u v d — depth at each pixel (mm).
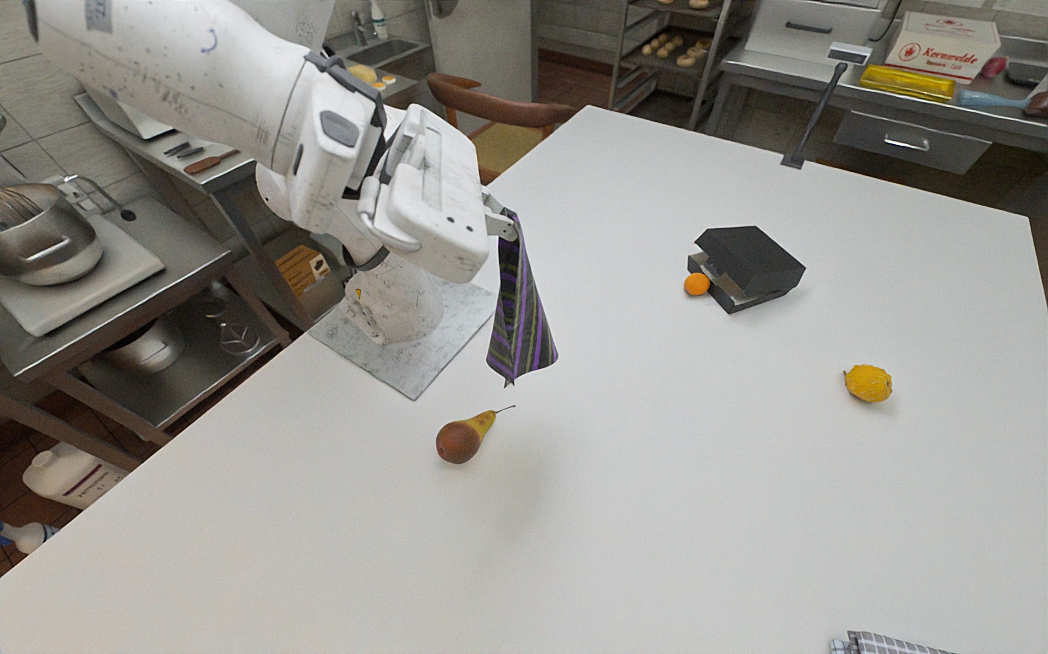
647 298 898
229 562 581
